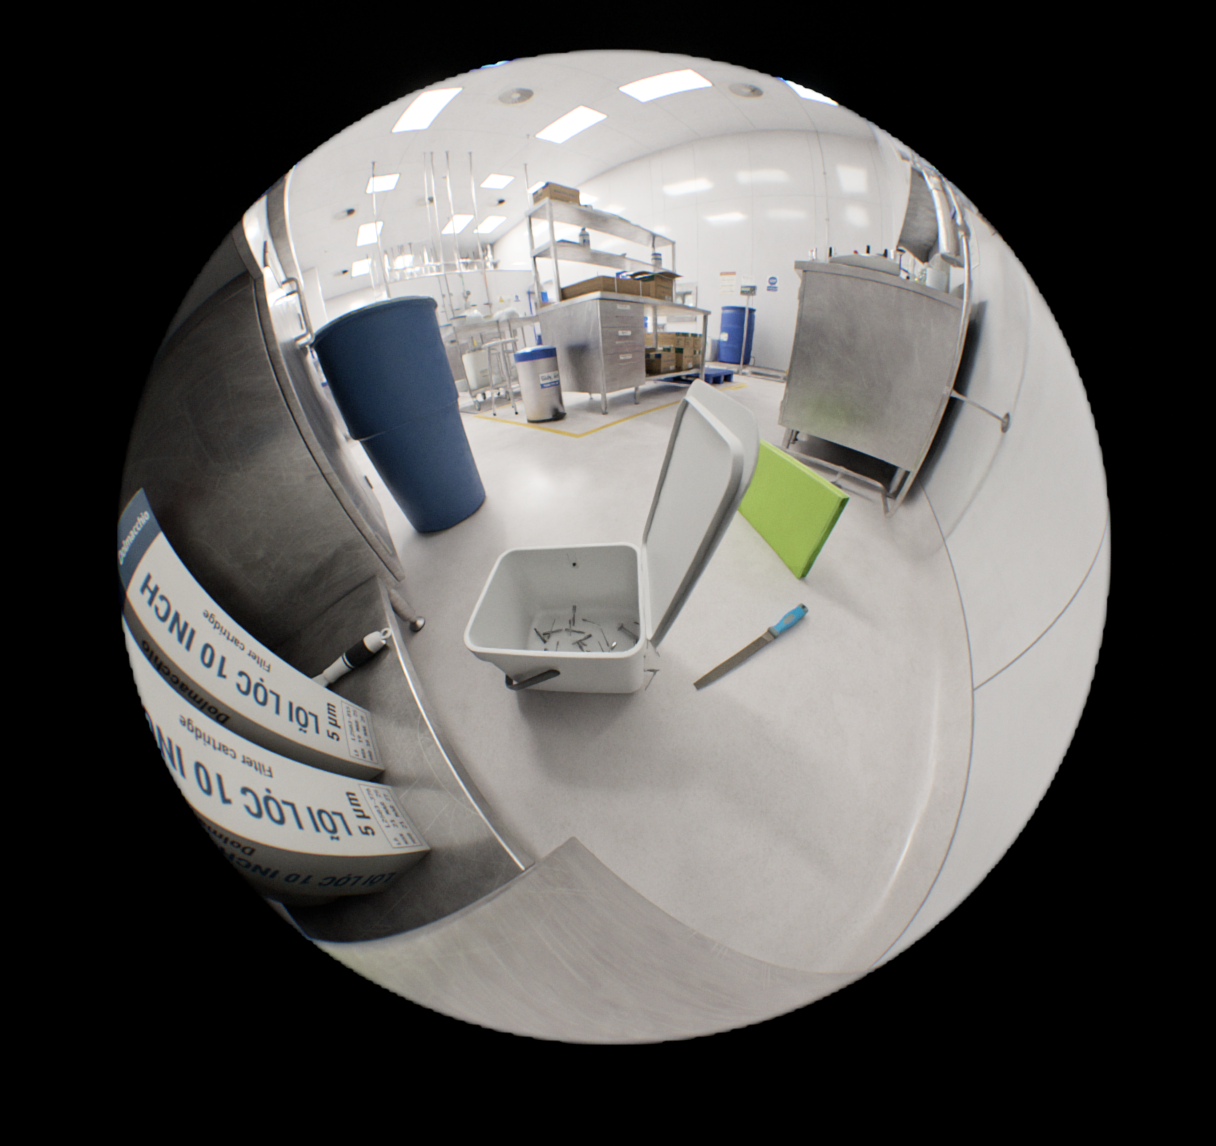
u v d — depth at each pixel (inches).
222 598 6.88
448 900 3.80
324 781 3.93
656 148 75.12
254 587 8.82
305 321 8.89
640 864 9.09
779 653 17.82
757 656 17.91
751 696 15.77
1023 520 7.22
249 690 3.24
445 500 30.53
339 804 3.72
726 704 15.63
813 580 22.66
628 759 13.66
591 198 131.10
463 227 157.88
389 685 9.91
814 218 69.54
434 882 4.20
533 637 20.45
